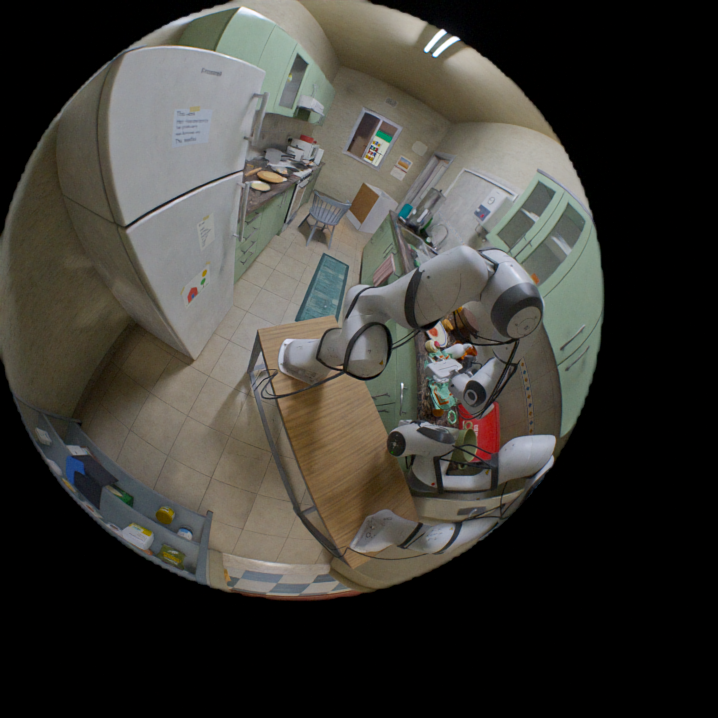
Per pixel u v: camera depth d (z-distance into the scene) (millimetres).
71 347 579
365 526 328
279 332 725
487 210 953
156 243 451
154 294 539
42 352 337
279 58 587
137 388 949
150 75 111
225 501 718
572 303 200
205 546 266
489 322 889
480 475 173
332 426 565
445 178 1964
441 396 660
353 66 1642
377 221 3353
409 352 915
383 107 2229
